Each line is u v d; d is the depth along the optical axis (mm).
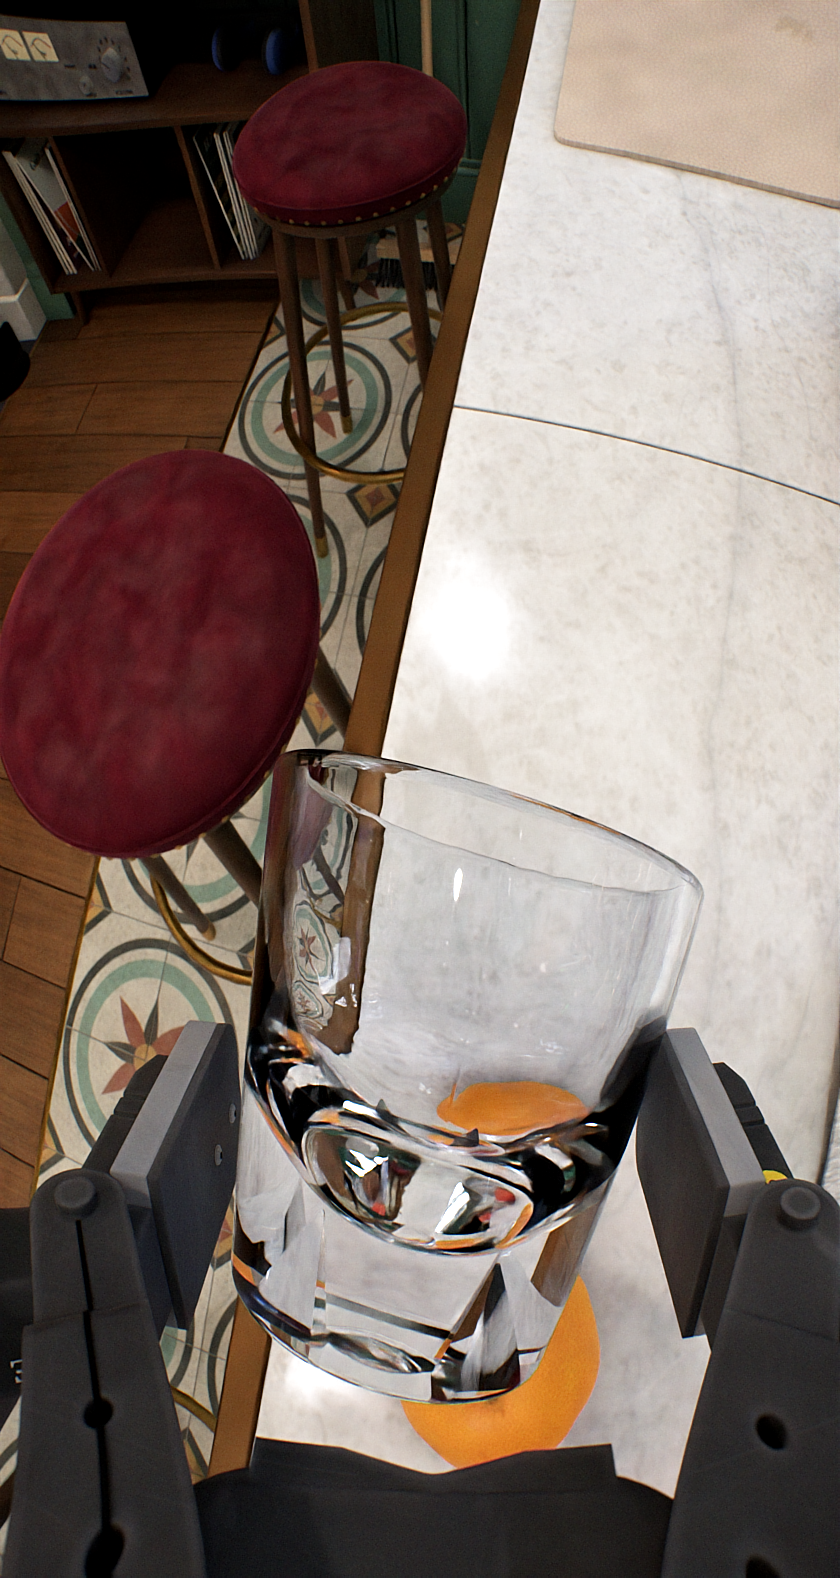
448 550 287
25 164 1434
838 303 318
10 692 630
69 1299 61
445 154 836
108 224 1584
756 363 307
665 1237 96
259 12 1359
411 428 1616
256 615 625
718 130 361
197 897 1357
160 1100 94
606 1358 203
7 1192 1216
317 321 1746
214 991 1306
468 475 296
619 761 258
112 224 1599
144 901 1362
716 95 372
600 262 331
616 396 304
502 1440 158
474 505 292
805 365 306
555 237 338
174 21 1298
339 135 836
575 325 318
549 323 319
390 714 270
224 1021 1290
